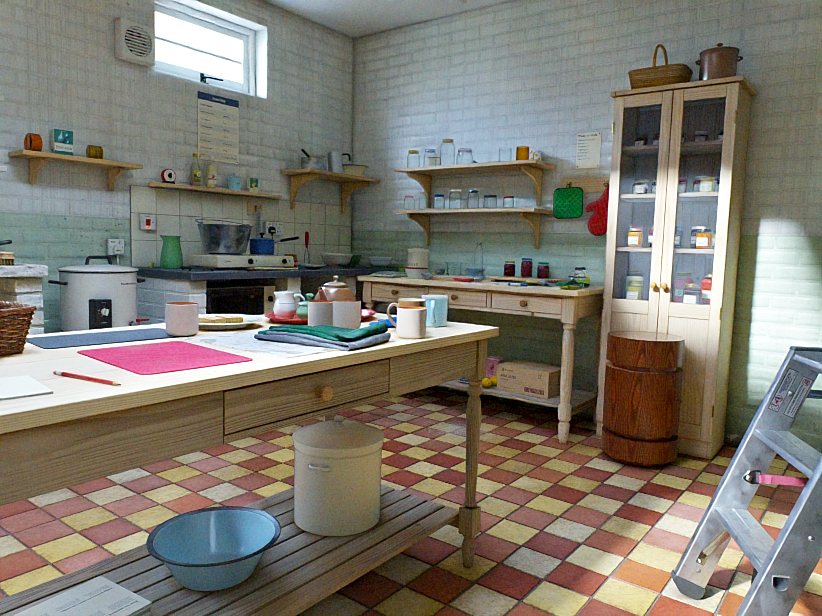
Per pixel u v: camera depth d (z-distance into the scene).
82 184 3.281
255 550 1.680
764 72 3.162
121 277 2.991
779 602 1.442
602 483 2.780
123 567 1.626
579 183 3.761
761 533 1.657
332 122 4.684
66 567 1.941
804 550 1.423
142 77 3.491
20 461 0.911
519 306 3.421
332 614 1.735
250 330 1.711
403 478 2.762
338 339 1.443
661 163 3.163
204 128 3.824
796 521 1.420
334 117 4.697
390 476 2.783
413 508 2.059
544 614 1.765
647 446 2.938
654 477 2.873
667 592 1.897
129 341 1.479
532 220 3.860
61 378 1.081
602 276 3.732
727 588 1.935
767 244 3.198
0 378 1.048
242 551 1.706
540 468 2.939
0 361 1.210
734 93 2.945
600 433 3.468
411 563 2.026
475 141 4.207
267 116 4.201
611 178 3.322
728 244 3.044
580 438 3.426
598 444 3.328
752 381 3.278
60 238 3.216
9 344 1.271
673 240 3.152
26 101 3.040
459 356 1.843
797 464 1.510
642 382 2.918
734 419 3.344
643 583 1.944
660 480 2.828
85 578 1.569
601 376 3.421
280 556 1.706
